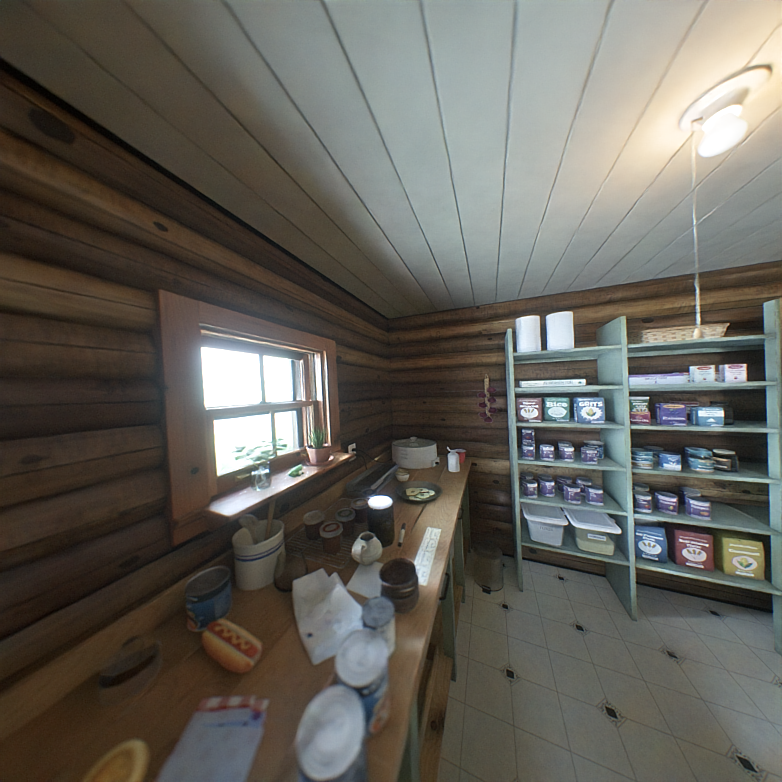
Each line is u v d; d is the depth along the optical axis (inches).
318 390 47.37
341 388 53.40
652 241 40.15
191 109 19.77
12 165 16.92
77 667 17.56
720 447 51.00
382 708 15.16
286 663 18.72
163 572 23.66
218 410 30.12
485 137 22.64
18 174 17.28
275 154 23.70
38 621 17.64
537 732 33.02
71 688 17.28
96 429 20.55
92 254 20.19
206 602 21.69
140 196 24.04
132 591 21.58
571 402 60.70
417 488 49.74
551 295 61.90
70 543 18.91
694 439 52.56
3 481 16.03
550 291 60.43
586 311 59.06
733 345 48.10
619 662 41.02
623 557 49.40
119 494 21.07
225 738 14.46
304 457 43.56
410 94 19.16
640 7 15.06
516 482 55.29
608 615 49.38
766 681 37.89
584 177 27.34
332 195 28.86
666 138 23.22
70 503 18.70
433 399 74.38
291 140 22.42
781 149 24.65
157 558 23.82
